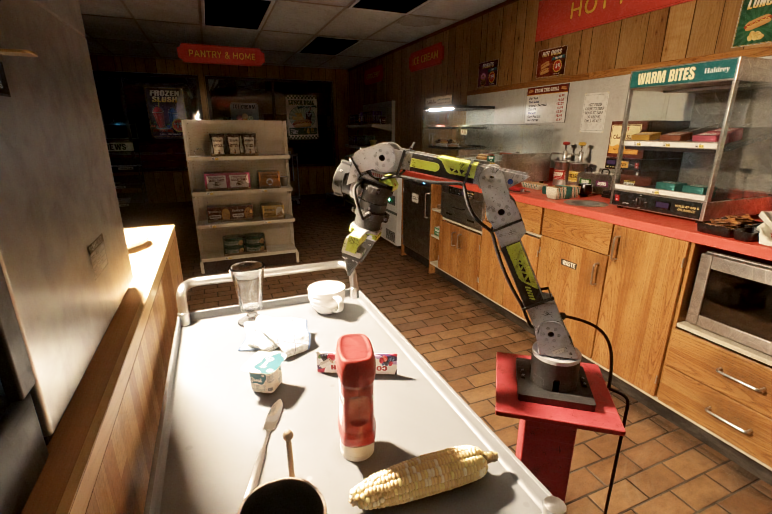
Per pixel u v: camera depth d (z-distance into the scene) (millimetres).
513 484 525
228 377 751
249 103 7066
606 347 2064
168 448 584
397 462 559
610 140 2341
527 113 3400
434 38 4633
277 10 3783
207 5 3604
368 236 870
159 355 798
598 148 2823
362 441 530
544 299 836
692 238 1617
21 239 374
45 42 492
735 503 1471
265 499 449
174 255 1232
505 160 2865
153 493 493
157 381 748
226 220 3835
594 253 2066
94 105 673
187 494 510
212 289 3434
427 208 3714
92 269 562
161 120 6638
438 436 607
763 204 1875
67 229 489
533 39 3267
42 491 349
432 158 757
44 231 425
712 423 1637
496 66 3708
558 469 859
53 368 406
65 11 583
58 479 361
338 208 6974
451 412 659
